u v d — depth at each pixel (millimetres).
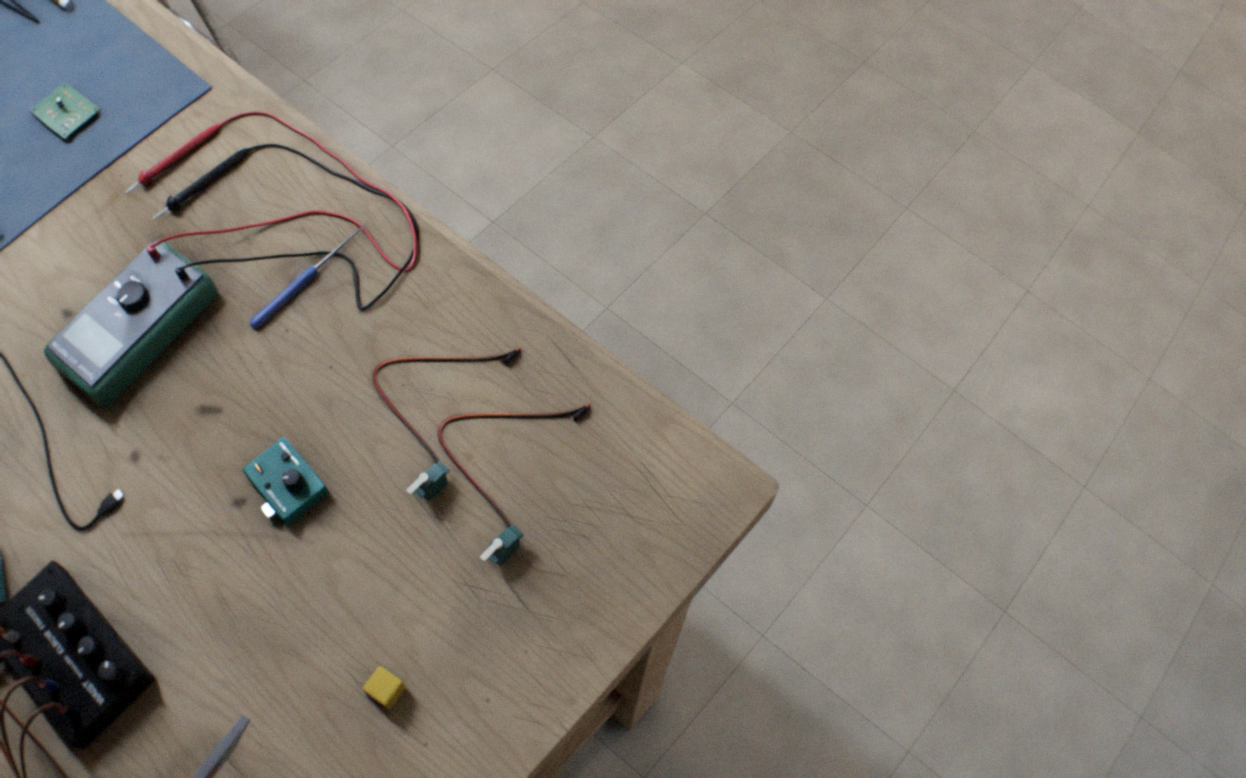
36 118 1008
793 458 1828
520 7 2379
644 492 826
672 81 2270
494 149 2159
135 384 860
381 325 895
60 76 1038
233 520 802
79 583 770
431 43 2314
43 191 959
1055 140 2230
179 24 1081
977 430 1864
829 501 1789
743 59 2313
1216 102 2326
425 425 849
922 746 1580
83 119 997
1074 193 2154
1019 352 1949
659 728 1590
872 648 1660
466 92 2239
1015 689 1626
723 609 1689
